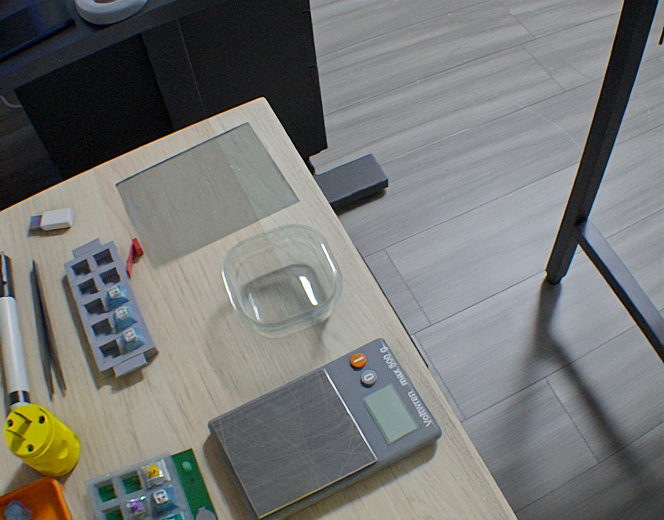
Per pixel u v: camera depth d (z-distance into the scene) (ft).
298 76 4.125
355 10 5.897
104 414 1.538
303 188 1.838
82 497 1.433
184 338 1.631
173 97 3.352
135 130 3.874
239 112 2.000
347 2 5.966
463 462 1.433
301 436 1.422
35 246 1.804
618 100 2.935
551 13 5.763
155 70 3.169
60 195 1.891
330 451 1.401
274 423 1.440
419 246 4.585
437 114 5.182
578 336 4.166
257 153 1.910
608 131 3.114
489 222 4.647
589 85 5.272
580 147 4.941
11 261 1.752
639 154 4.879
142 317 1.628
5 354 1.575
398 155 4.995
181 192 1.857
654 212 4.603
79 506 1.421
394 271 4.499
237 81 3.942
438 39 5.631
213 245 1.763
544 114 5.127
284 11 3.684
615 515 3.558
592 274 4.385
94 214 1.845
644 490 3.614
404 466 1.438
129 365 1.564
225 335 1.629
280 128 1.955
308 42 3.949
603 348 4.109
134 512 1.353
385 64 5.502
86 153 3.827
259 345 1.610
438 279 4.447
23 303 1.710
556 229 4.583
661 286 4.298
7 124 5.516
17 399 1.509
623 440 3.789
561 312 4.261
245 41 3.734
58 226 1.814
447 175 4.874
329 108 5.282
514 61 5.448
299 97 4.270
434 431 1.422
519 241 4.554
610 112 2.998
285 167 1.879
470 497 1.391
